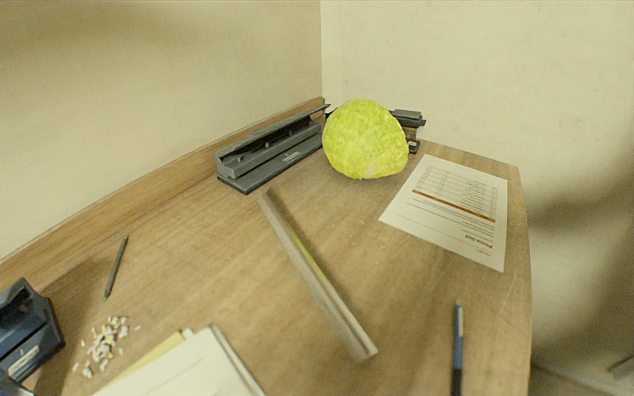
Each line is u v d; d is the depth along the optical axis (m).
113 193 0.368
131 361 0.210
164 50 0.381
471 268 0.300
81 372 0.189
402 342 0.231
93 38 0.280
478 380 0.184
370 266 0.321
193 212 0.430
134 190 0.396
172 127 0.450
